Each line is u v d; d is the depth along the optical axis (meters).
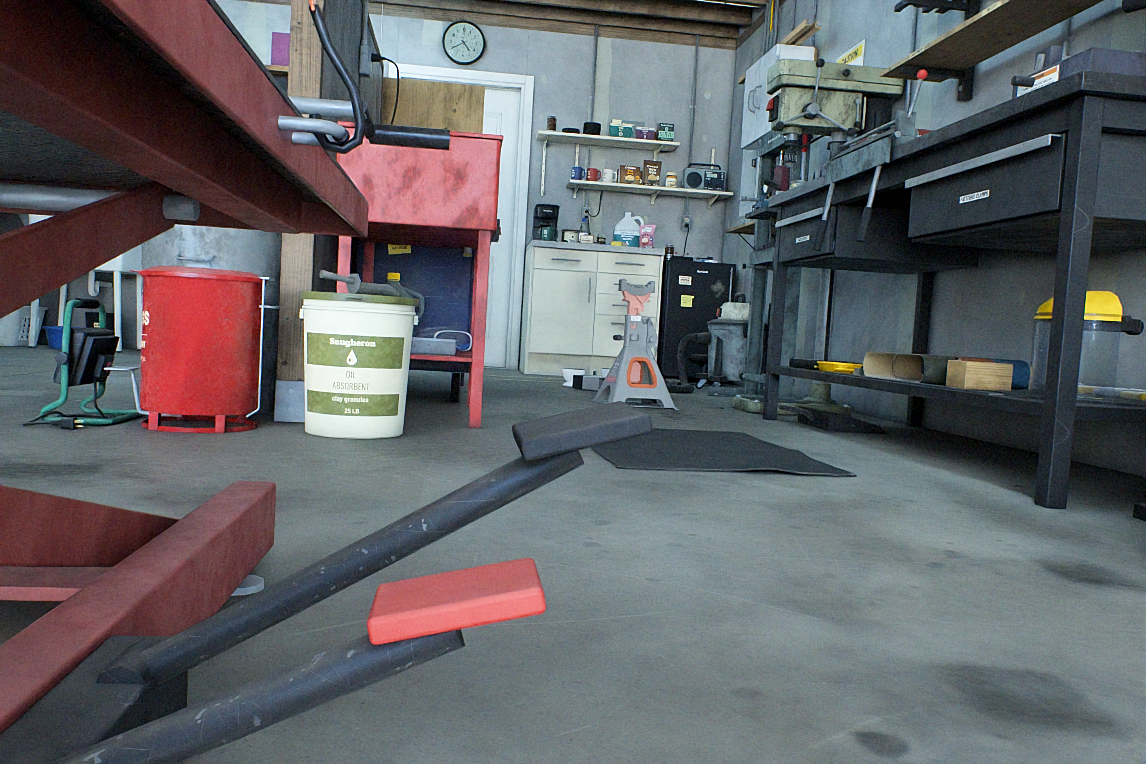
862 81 4.011
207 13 0.473
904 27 4.142
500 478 0.542
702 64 6.764
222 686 0.771
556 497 1.726
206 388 2.321
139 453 1.950
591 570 1.215
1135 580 1.339
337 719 0.721
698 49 6.752
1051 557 1.460
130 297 6.394
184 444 2.116
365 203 1.261
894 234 3.182
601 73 6.678
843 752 0.715
